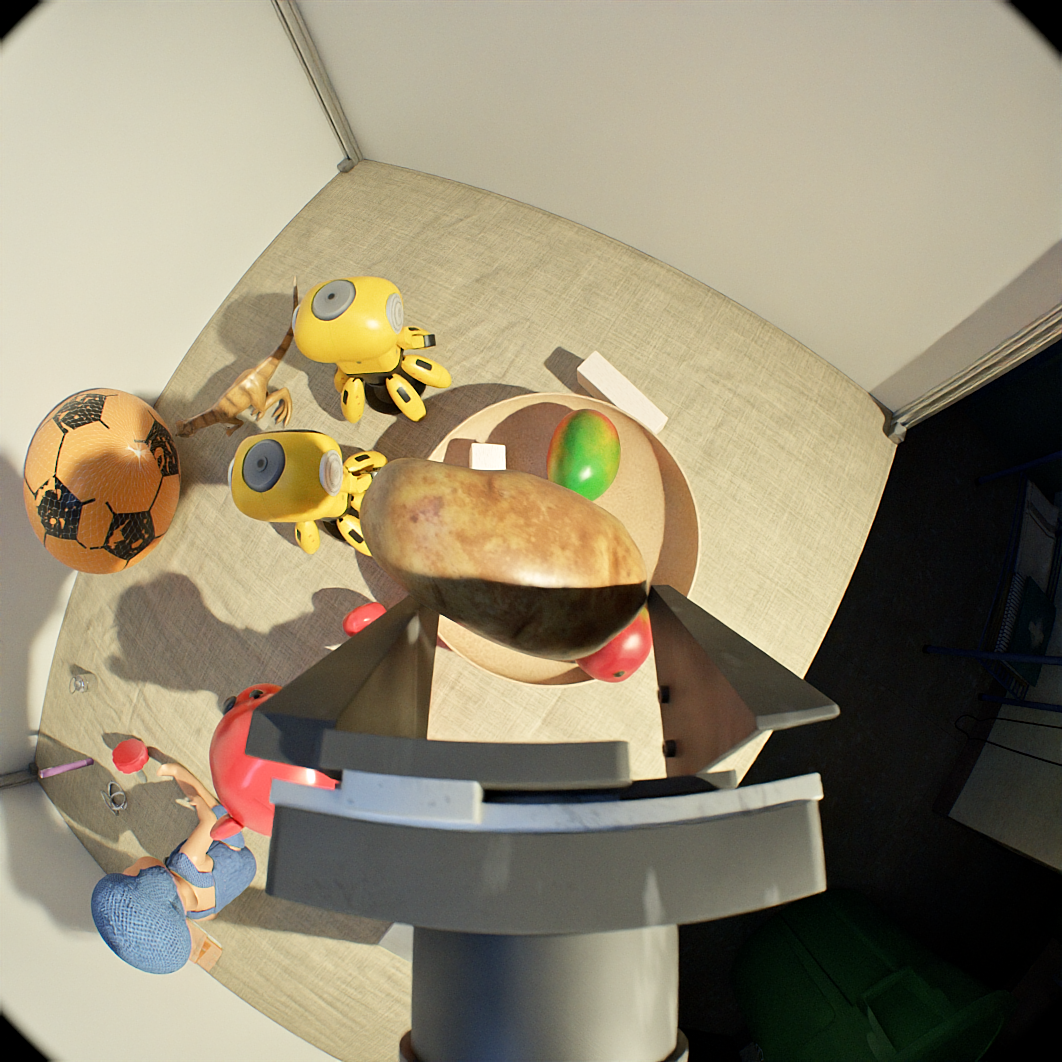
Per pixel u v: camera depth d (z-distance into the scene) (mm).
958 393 356
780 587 468
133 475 384
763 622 464
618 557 159
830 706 78
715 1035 982
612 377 470
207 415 447
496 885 62
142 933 216
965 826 968
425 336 450
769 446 491
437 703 473
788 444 489
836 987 617
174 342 529
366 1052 389
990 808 822
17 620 419
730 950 1077
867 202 274
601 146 398
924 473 1270
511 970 55
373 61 373
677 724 130
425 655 153
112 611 513
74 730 491
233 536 514
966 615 1186
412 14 286
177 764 465
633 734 457
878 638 1210
